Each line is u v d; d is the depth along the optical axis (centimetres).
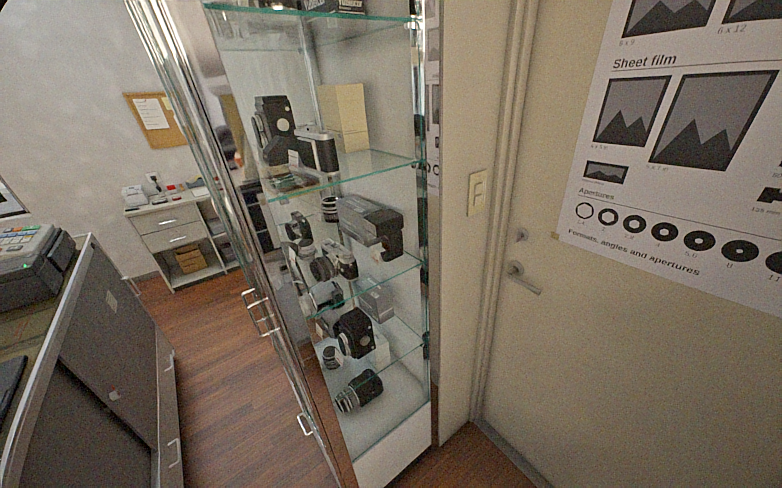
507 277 92.2
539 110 72.5
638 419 81.7
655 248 63.8
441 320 96.1
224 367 185.7
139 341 144.9
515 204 88.0
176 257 258.8
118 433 101.7
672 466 79.3
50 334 86.9
